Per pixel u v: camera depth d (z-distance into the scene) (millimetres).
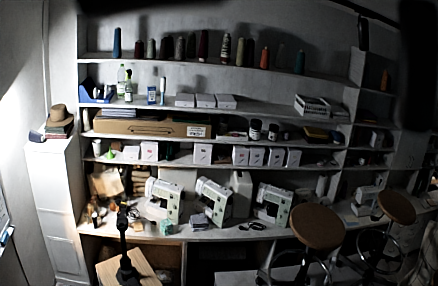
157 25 2457
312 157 3120
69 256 2411
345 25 2390
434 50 255
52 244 2335
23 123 1934
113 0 221
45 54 2286
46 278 2269
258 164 2818
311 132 2847
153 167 2965
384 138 3076
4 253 1525
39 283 2085
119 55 2265
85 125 2428
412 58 278
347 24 2388
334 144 2909
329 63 2819
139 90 2650
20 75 1815
